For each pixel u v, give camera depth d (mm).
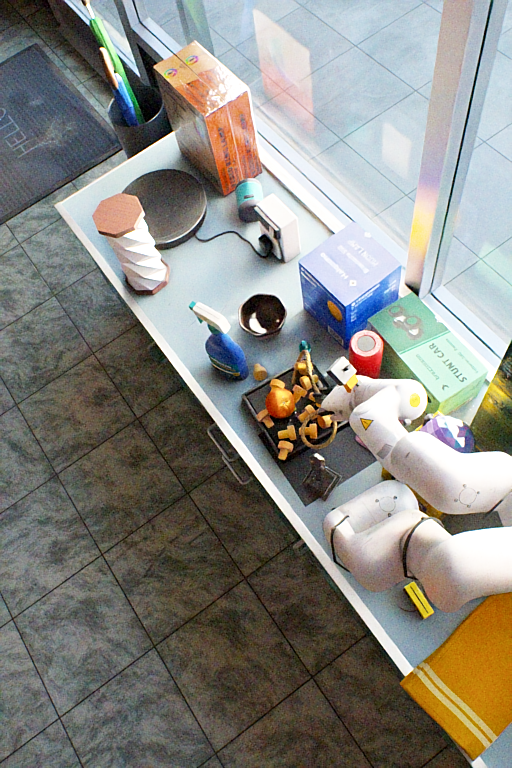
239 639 1853
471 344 1575
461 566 805
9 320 2476
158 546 2007
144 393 2248
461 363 1376
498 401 1239
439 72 1069
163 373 2271
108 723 1811
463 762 1644
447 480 871
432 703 1228
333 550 1075
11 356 2402
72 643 1920
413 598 1283
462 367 1371
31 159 2832
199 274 1754
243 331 1655
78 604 1967
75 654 1905
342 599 1695
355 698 1744
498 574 808
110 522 2064
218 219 1827
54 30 3215
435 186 1277
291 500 1446
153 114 2424
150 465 2128
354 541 1020
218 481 2068
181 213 1796
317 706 1749
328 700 1751
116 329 2382
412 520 1006
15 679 1901
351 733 1710
